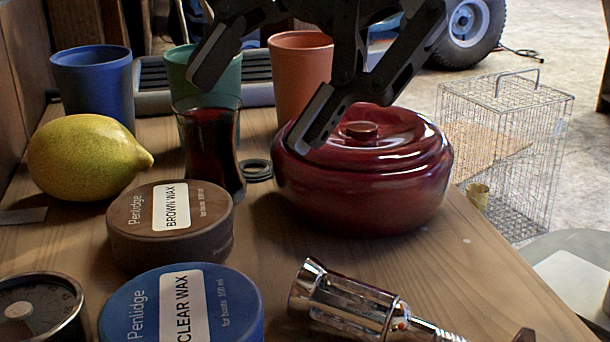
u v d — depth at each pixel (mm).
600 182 2051
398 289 413
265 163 579
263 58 843
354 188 431
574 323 380
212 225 422
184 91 567
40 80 735
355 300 378
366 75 317
